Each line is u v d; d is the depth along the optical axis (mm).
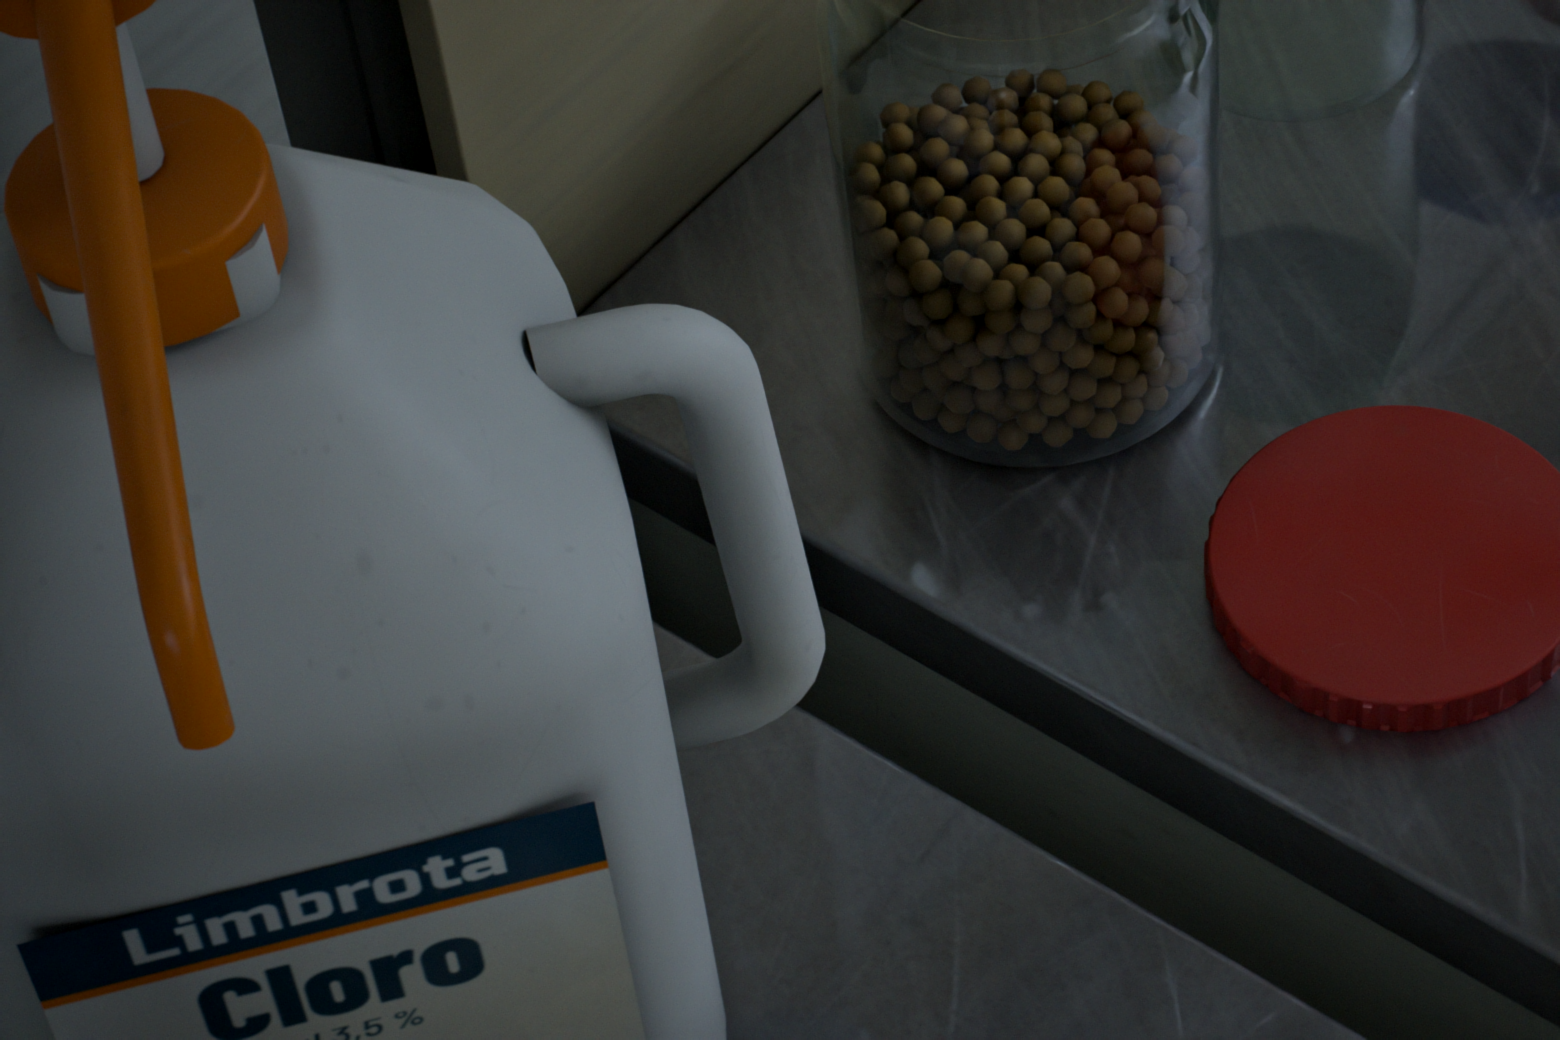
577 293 1063
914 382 1017
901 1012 885
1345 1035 876
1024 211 994
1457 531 985
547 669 730
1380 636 963
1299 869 960
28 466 705
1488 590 972
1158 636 981
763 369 1048
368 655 719
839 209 1088
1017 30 1135
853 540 1006
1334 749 955
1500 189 1083
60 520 705
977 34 1134
